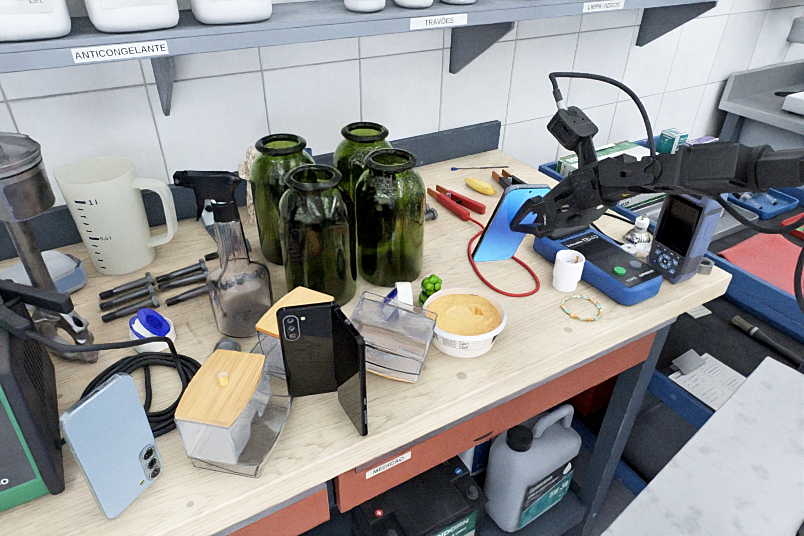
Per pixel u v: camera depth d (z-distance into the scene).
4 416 0.515
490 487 1.237
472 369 0.728
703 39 1.590
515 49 1.268
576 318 0.818
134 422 0.530
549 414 1.189
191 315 0.811
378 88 1.139
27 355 0.581
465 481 1.171
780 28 1.757
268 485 0.582
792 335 1.375
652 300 0.861
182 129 0.982
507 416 0.858
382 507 1.103
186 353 0.744
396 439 0.659
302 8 0.915
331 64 1.062
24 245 0.633
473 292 0.802
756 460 0.655
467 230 1.032
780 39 1.787
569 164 1.304
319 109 1.096
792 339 1.369
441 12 0.887
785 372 0.779
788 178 0.490
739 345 1.347
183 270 0.882
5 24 0.661
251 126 1.043
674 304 0.864
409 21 0.867
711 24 1.575
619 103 1.544
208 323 0.797
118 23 0.717
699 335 1.375
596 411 1.581
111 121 0.918
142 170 0.982
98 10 0.704
